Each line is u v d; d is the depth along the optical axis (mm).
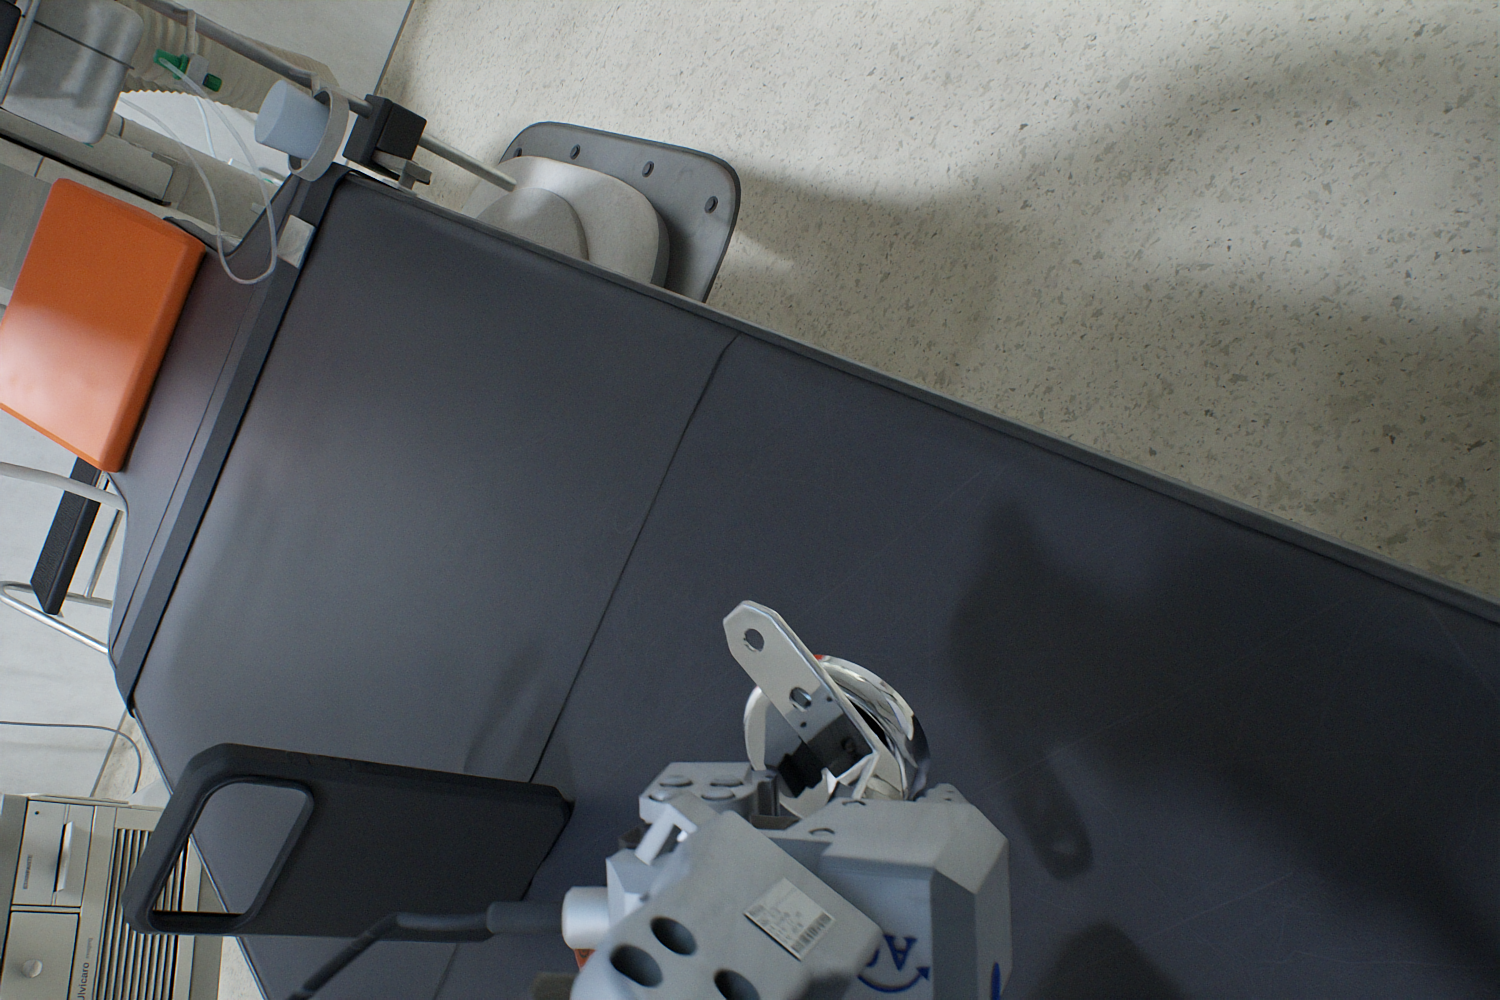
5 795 2100
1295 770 329
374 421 792
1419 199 1230
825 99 1948
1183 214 1422
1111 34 1566
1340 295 1264
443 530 692
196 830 836
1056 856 373
